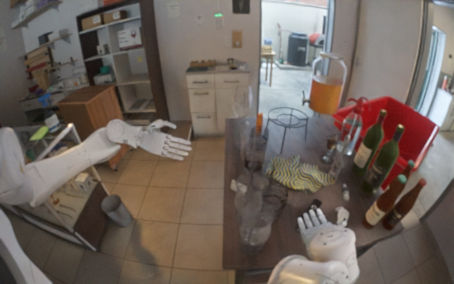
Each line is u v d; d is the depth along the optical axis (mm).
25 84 2079
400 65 1366
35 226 1044
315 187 647
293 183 649
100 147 531
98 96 1550
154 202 1610
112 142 583
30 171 299
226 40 2120
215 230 1380
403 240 985
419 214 1132
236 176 724
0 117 1552
